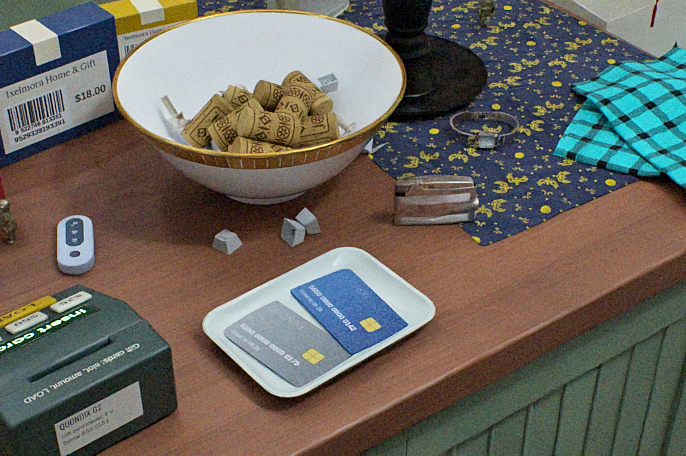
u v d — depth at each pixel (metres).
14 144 1.010
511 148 1.036
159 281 0.889
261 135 0.899
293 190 0.916
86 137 1.054
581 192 0.981
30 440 0.699
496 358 0.832
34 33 0.990
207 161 0.864
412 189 0.921
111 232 0.939
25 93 0.993
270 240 0.930
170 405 0.768
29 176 1.003
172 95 1.003
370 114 0.974
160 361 0.741
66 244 0.908
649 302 0.952
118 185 0.992
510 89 1.119
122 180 0.998
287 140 0.907
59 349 0.737
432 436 0.858
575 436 1.009
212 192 0.984
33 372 0.722
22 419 0.689
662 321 0.983
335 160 0.893
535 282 0.887
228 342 0.823
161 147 0.880
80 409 0.714
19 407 0.696
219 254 0.915
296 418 0.773
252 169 0.866
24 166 1.016
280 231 0.939
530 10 1.255
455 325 0.848
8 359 0.730
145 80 0.980
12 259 0.911
